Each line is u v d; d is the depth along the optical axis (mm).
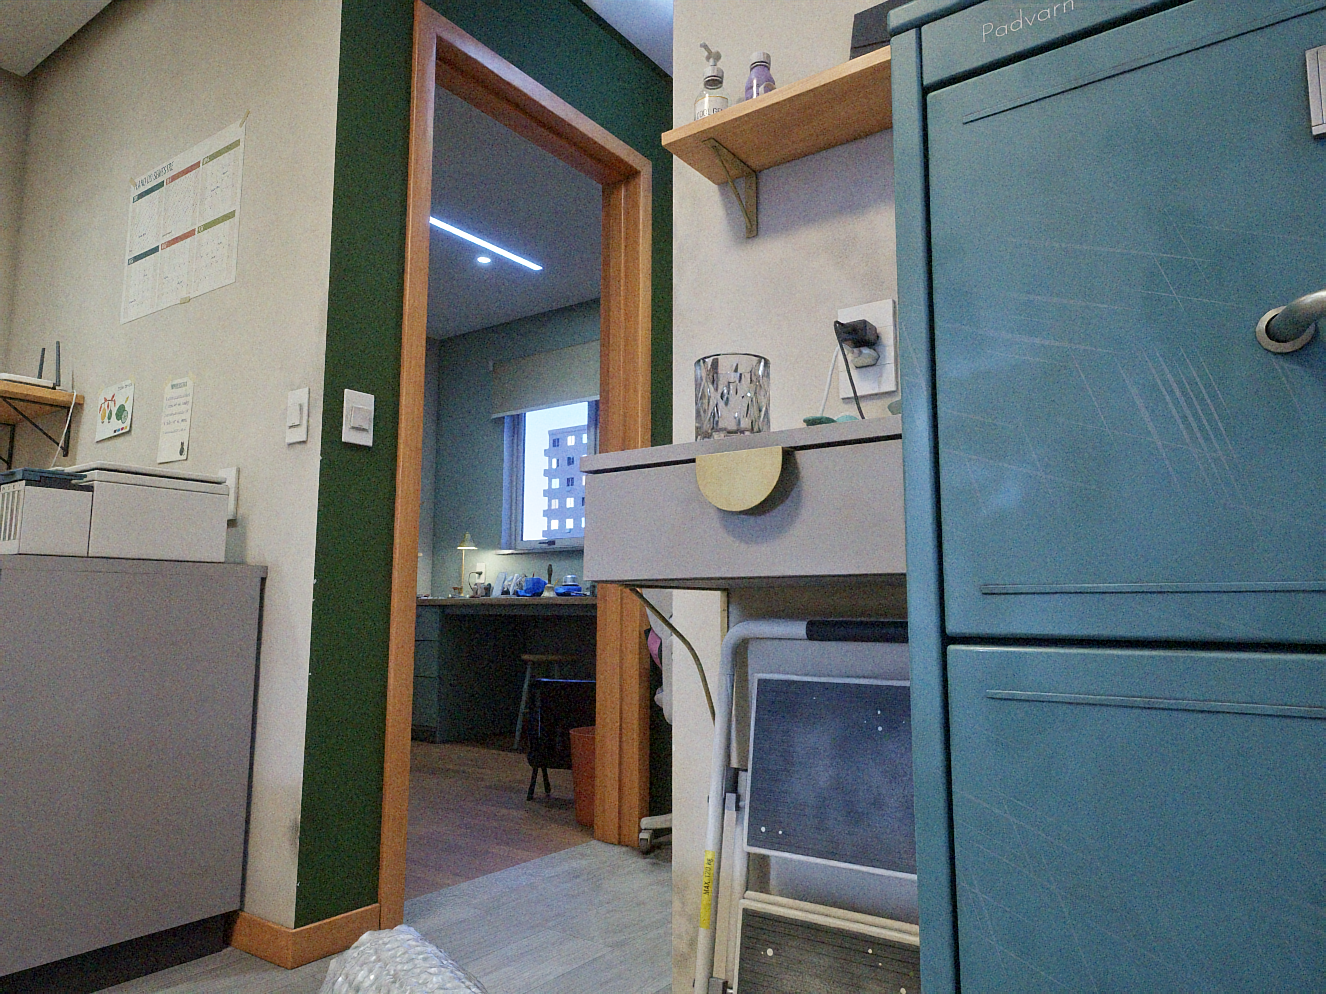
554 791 3387
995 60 477
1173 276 415
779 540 859
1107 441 424
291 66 2078
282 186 2048
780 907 1061
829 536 828
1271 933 369
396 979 1192
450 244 4367
